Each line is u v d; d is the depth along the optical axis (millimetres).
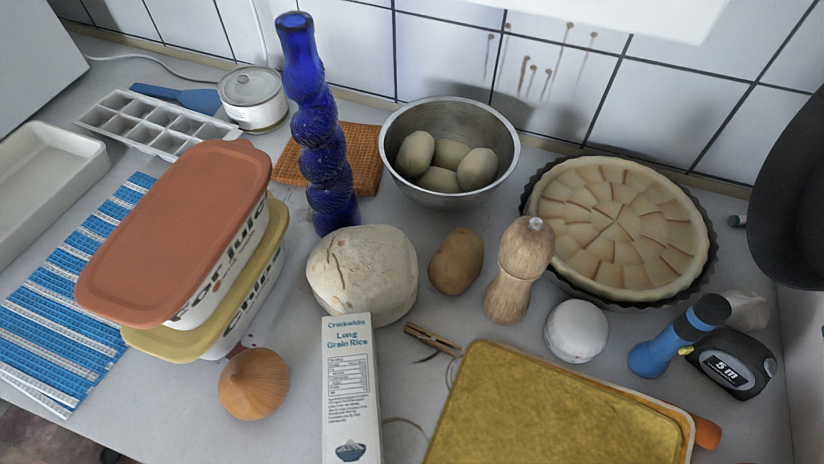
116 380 517
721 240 630
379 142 612
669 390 514
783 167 537
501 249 456
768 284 591
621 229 601
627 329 555
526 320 561
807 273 466
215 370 524
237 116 714
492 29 613
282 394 473
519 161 712
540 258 434
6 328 546
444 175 627
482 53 644
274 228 539
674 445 471
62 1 863
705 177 677
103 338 538
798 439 477
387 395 509
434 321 560
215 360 531
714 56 542
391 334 550
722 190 675
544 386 511
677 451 469
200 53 845
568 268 562
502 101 696
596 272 568
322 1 668
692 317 420
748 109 577
